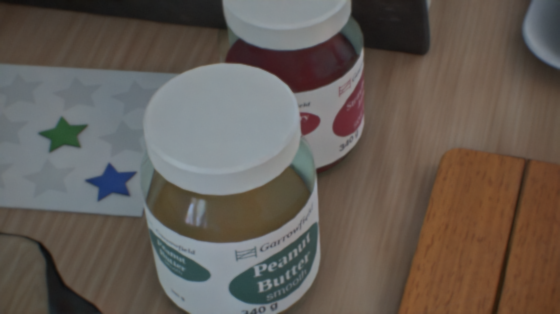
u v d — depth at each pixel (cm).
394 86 70.2
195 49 72.9
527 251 60.2
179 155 53.2
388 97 69.7
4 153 68.4
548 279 59.1
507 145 67.0
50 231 64.8
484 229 61.2
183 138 53.8
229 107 54.8
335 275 62.1
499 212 61.8
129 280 62.6
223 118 54.4
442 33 72.7
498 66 70.8
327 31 59.7
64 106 70.4
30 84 71.7
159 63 72.4
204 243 55.1
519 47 71.7
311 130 63.0
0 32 74.8
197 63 72.2
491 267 59.7
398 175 66.0
